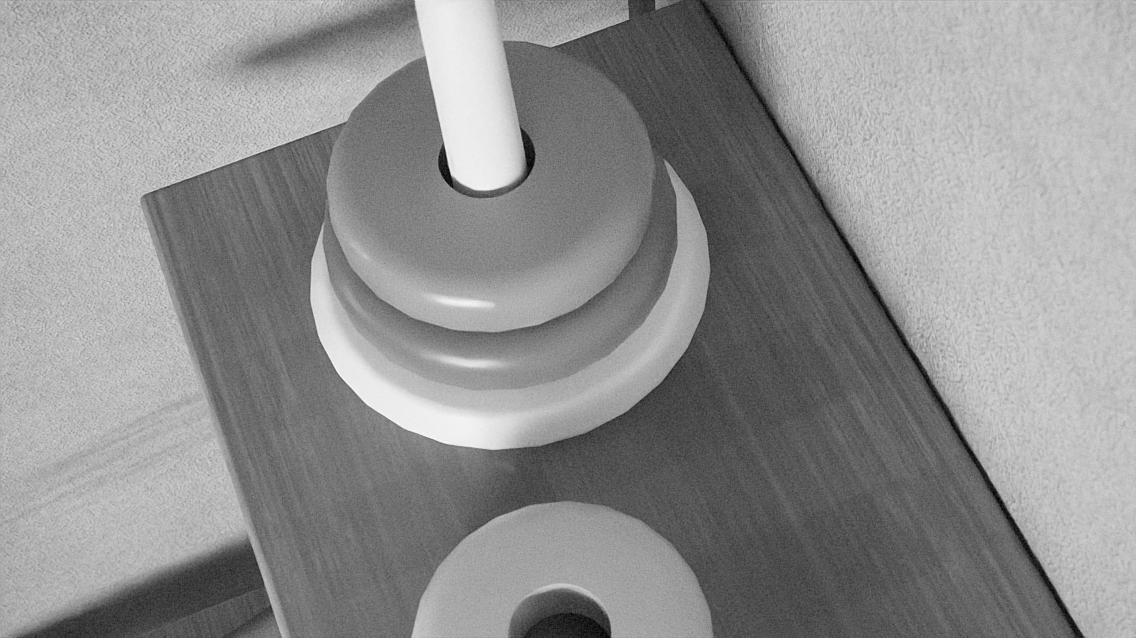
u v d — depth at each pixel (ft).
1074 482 1.345
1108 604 1.374
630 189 1.470
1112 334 1.175
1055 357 1.287
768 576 1.501
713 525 1.530
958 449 1.552
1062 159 1.146
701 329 1.635
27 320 2.149
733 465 1.559
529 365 1.493
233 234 1.728
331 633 1.501
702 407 1.592
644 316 1.540
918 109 1.366
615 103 1.516
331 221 1.500
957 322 1.465
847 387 1.592
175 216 1.745
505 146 1.436
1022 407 1.393
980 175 1.294
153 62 1.851
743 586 1.498
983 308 1.393
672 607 1.411
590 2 2.062
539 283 1.431
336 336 1.604
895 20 1.341
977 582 1.486
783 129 1.749
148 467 2.577
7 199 1.943
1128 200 1.077
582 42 1.826
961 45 1.236
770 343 1.622
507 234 1.450
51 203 1.979
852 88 1.498
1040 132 1.164
